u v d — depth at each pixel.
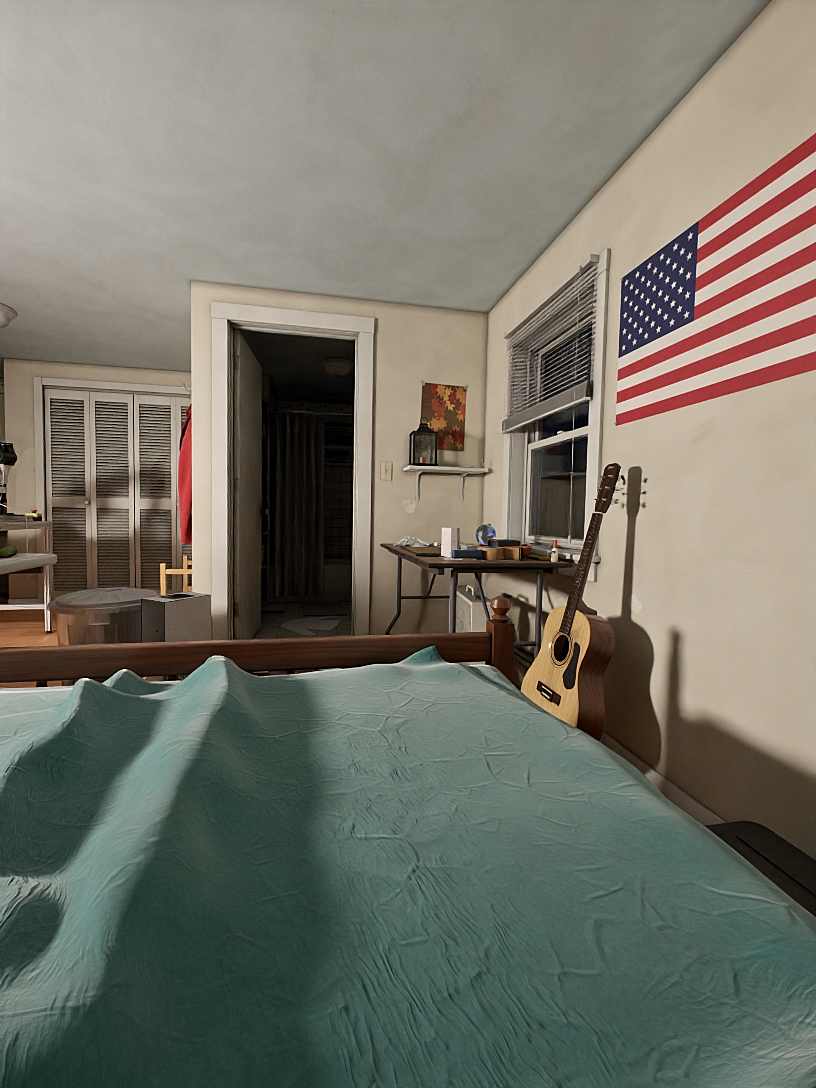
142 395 4.509
